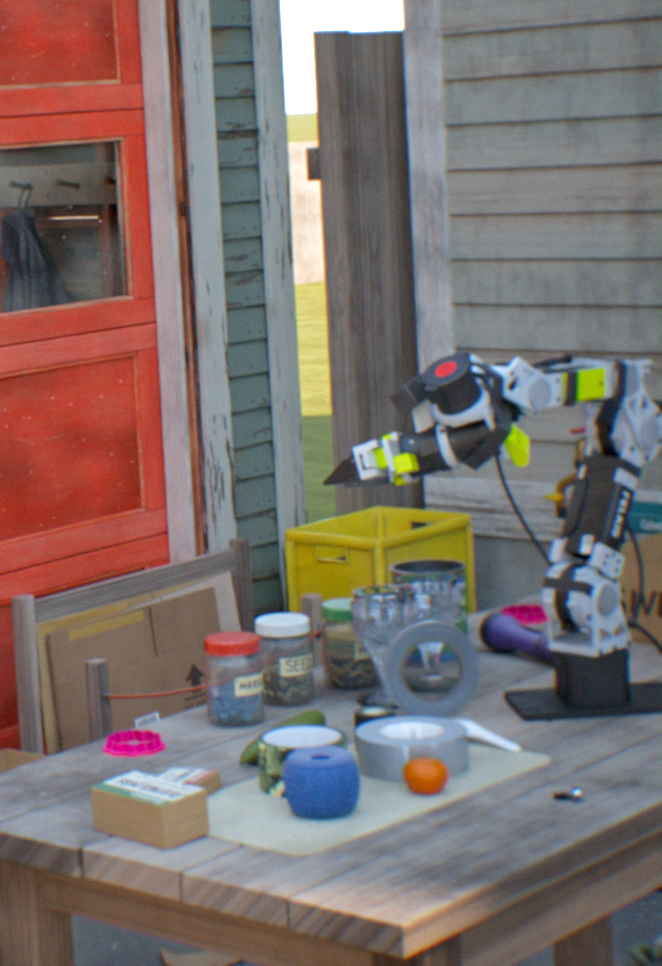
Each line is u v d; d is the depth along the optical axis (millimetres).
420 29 6188
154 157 5972
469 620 3683
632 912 4681
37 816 2796
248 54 6086
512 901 2489
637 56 5776
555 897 2656
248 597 5851
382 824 2670
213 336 5978
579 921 2693
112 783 2725
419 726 2919
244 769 2938
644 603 3441
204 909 2701
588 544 3100
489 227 6135
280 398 6174
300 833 2656
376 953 2506
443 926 2401
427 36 6175
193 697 5641
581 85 5899
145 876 2602
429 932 2384
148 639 5553
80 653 5393
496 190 6105
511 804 2724
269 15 6105
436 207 6215
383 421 6327
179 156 5938
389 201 6323
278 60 6135
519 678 3302
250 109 6103
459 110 6154
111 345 5919
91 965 4581
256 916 2490
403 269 6375
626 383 3090
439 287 6236
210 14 5979
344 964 2565
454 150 6180
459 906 2420
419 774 2756
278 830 2672
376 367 6300
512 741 2986
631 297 5861
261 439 6158
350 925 2398
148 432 6025
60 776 2960
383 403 6326
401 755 2823
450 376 2906
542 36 5963
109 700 5182
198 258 5932
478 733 2965
